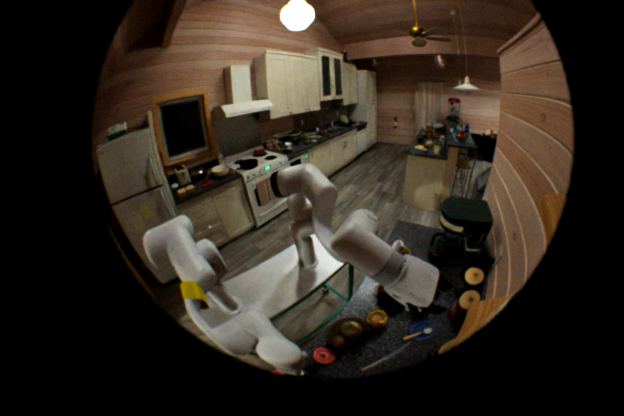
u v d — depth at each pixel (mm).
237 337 119
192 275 192
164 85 1497
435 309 203
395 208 2606
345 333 353
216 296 422
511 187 550
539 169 316
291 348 129
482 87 3831
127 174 783
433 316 415
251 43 2471
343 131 3955
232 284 638
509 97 660
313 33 3634
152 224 954
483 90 3834
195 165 1982
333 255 353
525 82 439
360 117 5061
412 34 2345
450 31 2857
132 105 1141
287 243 2013
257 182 2108
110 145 608
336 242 290
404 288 230
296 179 519
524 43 361
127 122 1100
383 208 2644
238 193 1996
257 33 2523
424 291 226
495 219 648
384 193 3063
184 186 1608
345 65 4233
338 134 3739
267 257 1759
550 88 230
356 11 3224
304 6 1259
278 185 513
